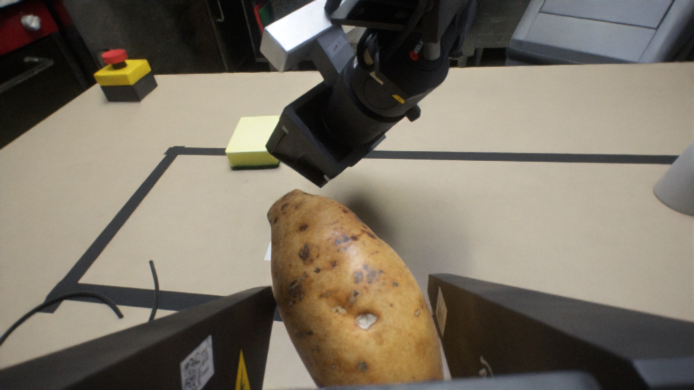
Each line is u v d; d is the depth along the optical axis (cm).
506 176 42.3
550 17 92.1
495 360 6.8
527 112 52.8
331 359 11.1
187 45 179.3
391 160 46.5
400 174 44.2
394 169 45.0
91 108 65.5
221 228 39.5
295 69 239.7
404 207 39.7
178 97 66.2
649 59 78.9
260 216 40.5
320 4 27.0
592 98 54.3
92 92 71.1
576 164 43.0
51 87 112.1
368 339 10.8
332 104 28.4
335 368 11.0
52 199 45.8
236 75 71.9
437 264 33.7
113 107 65.1
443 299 10.6
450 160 45.5
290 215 13.6
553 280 31.4
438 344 12.2
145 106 64.4
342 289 11.6
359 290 11.4
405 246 35.6
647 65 61.2
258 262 35.5
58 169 51.0
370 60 22.6
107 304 33.1
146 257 37.1
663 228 34.8
